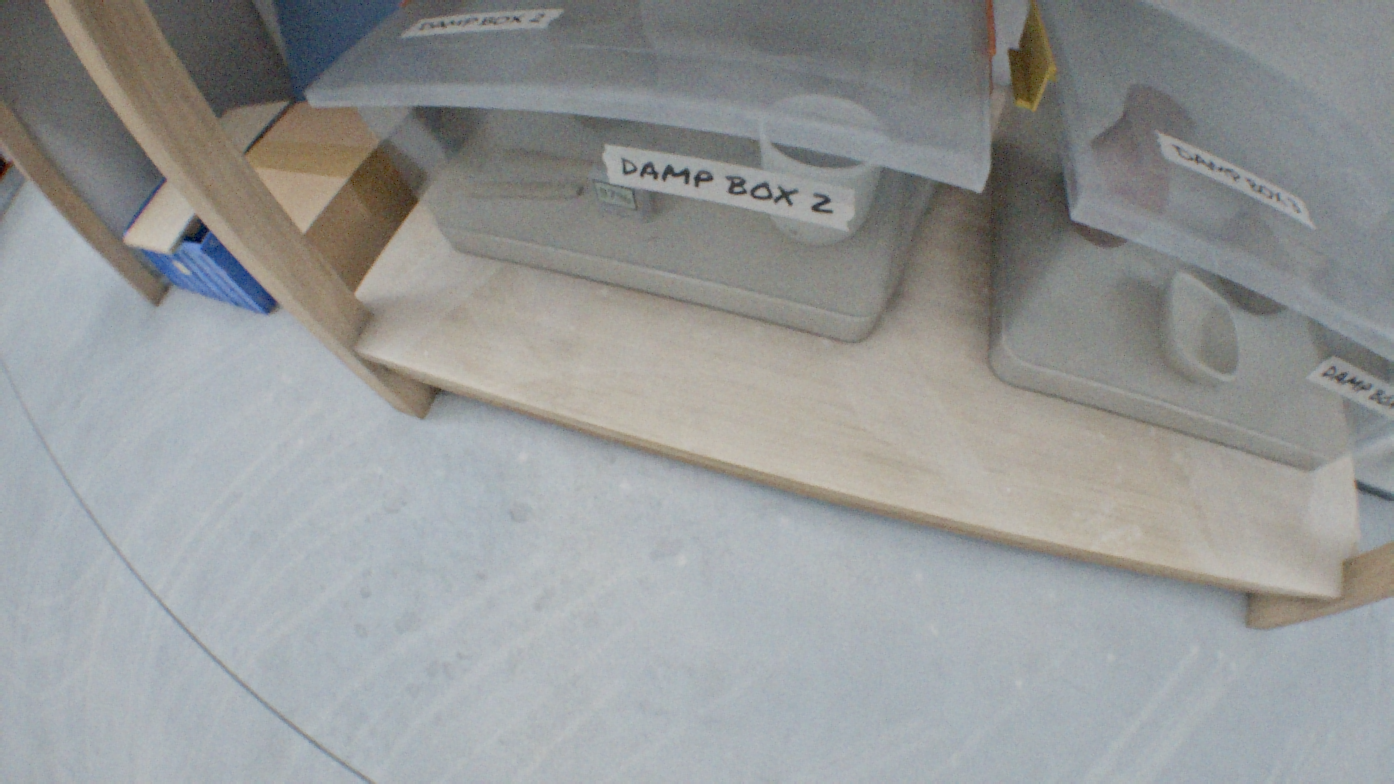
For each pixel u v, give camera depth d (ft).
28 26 0.743
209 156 0.806
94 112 1.472
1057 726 1.379
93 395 1.976
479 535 1.697
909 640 1.538
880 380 1.378
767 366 1.400
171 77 0.630
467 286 1.540
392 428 1.872
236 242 0.982
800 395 1.363
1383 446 1.308
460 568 1.646
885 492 1.249
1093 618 1.526
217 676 1.392
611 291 1.513
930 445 1.298
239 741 1.288
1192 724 1.312
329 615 1.549
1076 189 1.355
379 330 1.481
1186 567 1.121
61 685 1.178
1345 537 1.093
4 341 2.312
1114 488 1.229
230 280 1.871
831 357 1.409
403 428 1.872
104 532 1.605
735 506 1.741
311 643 1.498
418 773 1.331
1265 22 1.206
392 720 1.404
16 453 1.775
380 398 1.930
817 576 1.637
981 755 1.362
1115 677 1.429
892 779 1.349
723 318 1.466
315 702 1.403
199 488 1.743
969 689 1.459
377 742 1.364
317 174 1.513
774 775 1.370
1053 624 1.530
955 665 1.495
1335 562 1.064
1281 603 1.296
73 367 2.085
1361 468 1.477
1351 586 0.986
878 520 1.710
